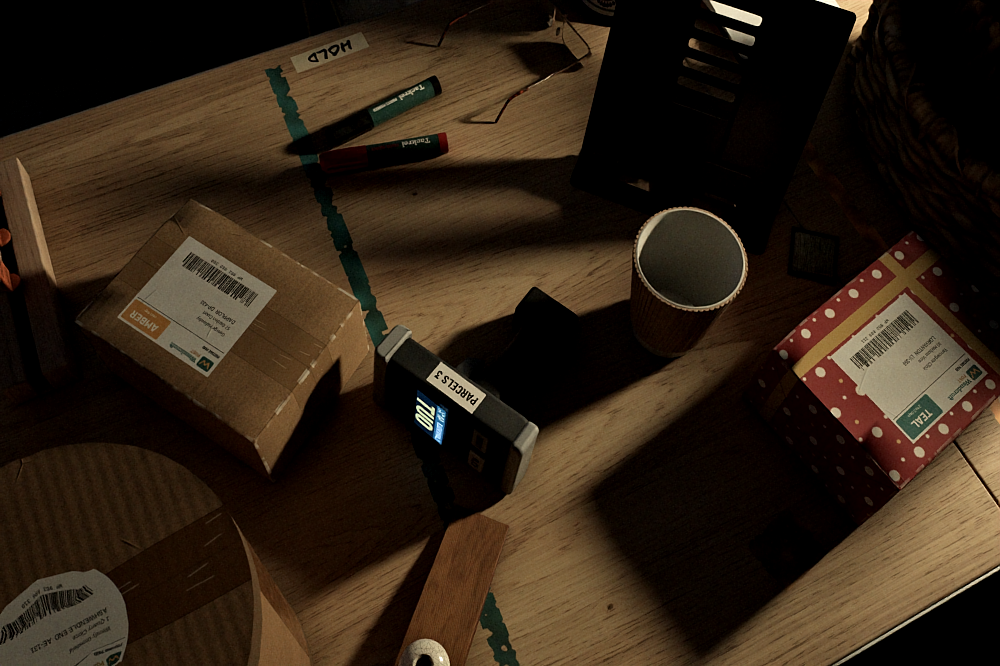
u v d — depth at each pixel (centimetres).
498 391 79.1
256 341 76.0
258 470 79.1
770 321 89.0
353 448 81.4
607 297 89.7
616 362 86.3
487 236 92.6
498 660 73.4
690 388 85.3
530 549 77.7
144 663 49.8
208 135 97.5
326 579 76.0
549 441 82.3
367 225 92.8
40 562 52.2
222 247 80.3
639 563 77.4
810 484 81.3
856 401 75.2
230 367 74.8
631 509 79.6
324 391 79.6
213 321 76.8
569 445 82.2
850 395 75.5
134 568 52.1
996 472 82.4
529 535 78.2
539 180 96.2
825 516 79.9
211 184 94.5
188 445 81.2
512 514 79.0
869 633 75.4
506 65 103.6
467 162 97.0
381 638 74.0
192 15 224.3
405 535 77.9
